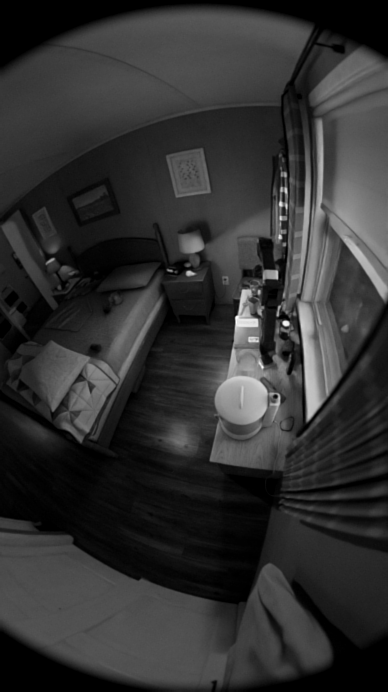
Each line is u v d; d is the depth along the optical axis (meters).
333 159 0.412
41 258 2.376
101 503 1.282
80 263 2.421
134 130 1.087
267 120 0.881
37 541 0.706
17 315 3.232
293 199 0.739
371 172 0.243
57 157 1.037
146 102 0.613
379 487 0.134
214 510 1.187
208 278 2.121
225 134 1.066
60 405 1.169
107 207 1.782
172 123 1.028
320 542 0.322
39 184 1.504
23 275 3.520
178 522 1.156
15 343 2.683
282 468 0.730
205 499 1.251
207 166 1.337
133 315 1.759
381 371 0.184
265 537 0.985
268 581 0.277
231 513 1.154
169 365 2.096
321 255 0.858
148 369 2.109
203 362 2.048
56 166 1.309
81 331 1.746
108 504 1.276
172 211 1.755
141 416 1.776
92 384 1.267
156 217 1.833
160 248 2.054
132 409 1.835
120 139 1.159
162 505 1.254
